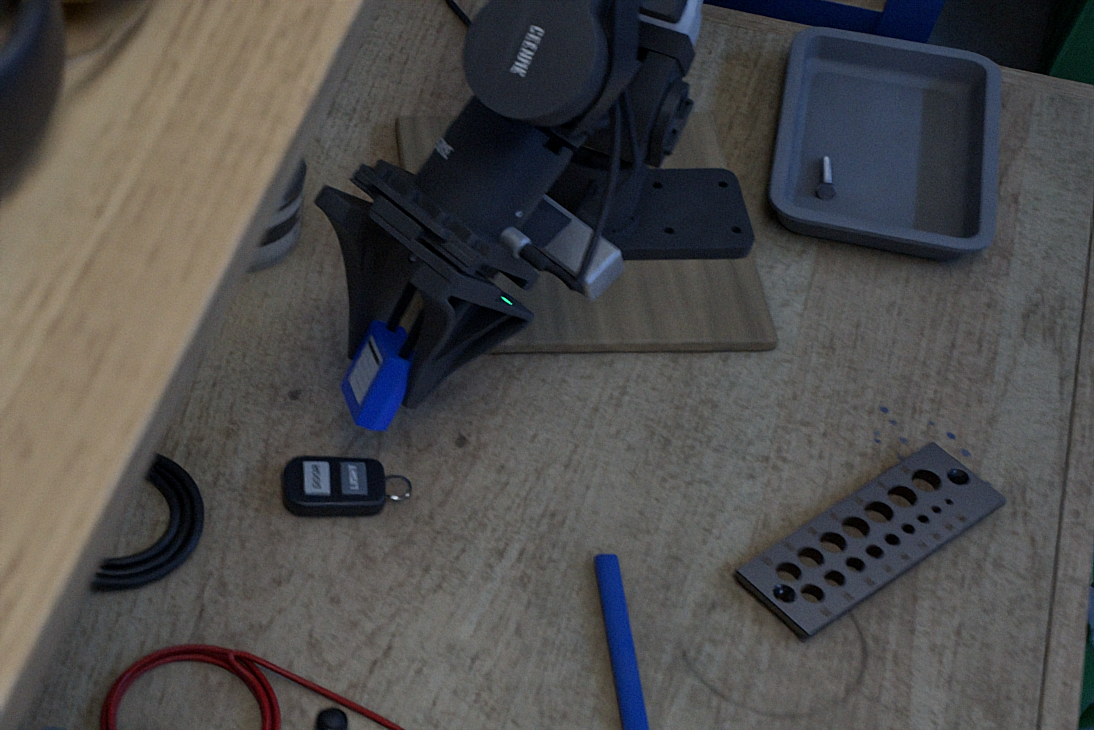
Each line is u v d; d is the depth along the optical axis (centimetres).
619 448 95.1
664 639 87.7
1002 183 106.6
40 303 39.7
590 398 97.3
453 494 93.6
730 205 103.3
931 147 108.1
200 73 44.4
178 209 41.4
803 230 103.6
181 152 42.6
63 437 37.3
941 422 95.5
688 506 92.6
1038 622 87.6
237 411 97.5
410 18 117.9
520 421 96.5
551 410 96.9
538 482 93.9
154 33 45.4
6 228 41.2
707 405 96.7
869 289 101.6
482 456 95.1
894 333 99.5
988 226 100.9
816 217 101.8
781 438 95.2
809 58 112.7
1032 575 89.3
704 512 92.3
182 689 86.8
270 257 103.5
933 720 84.4
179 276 40.1
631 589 89.5
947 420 95.6
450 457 95.1
